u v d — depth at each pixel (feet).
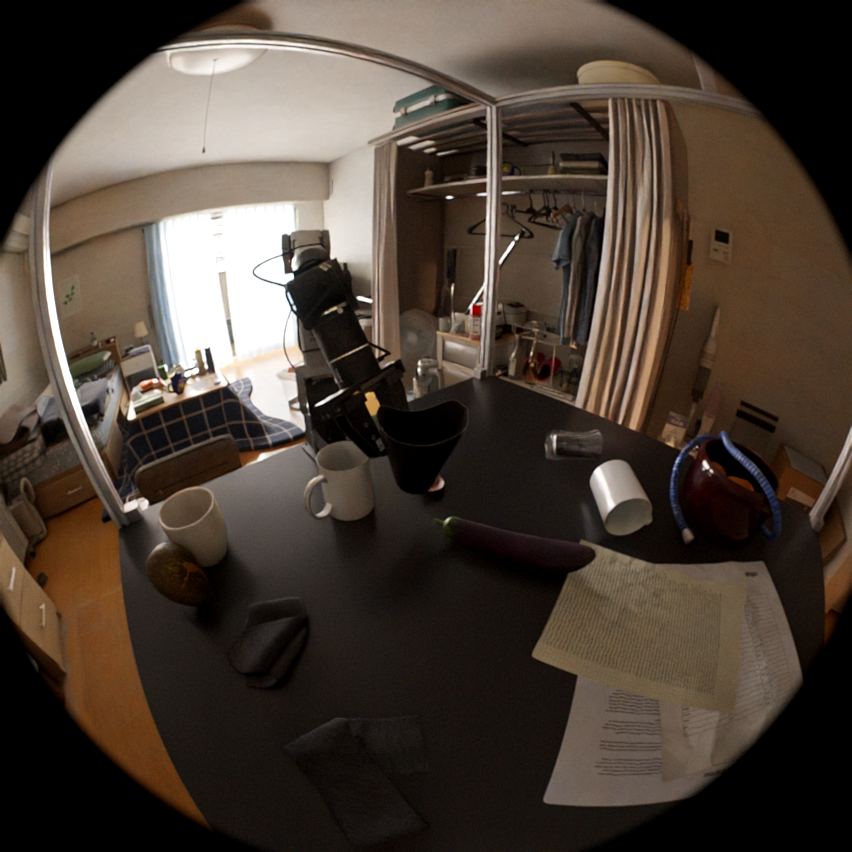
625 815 0.352
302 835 0.373
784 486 3.109
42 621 1.713
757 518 1.126
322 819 0.447
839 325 2.211
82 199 5.001
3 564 1.360
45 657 1.370
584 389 4.489
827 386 2.738
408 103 4.670
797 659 0.530
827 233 1.752
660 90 1.072
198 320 10.282
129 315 8.547
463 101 4.280
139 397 5.672
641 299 3.526
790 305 3.019
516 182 5.408
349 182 10.329
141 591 1.082
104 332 8.015
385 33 2.729
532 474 1.973
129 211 6.625
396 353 7.664
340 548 1.477
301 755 0.609
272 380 10.138
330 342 1.242
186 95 3.070
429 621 1.157
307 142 7.986
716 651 0.805
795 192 1.959
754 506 1.118
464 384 3.190
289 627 1.029
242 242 10.244
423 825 0.444
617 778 0.503
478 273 8.014
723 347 4.364
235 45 0.757
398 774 0.622
